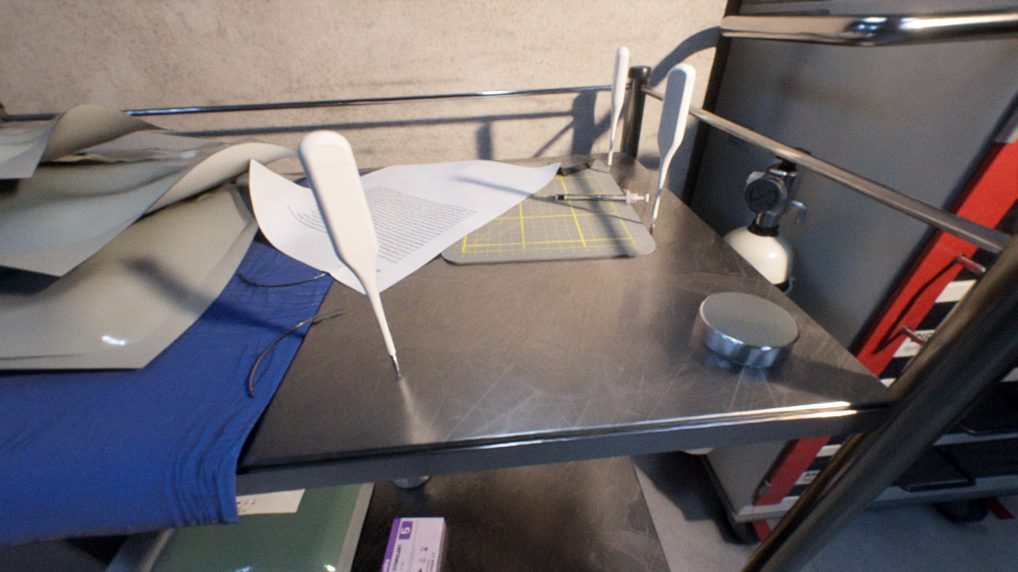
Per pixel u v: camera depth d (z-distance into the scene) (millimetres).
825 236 512
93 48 467
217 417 188
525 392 196
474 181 440
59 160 276
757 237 524
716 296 231
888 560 828
